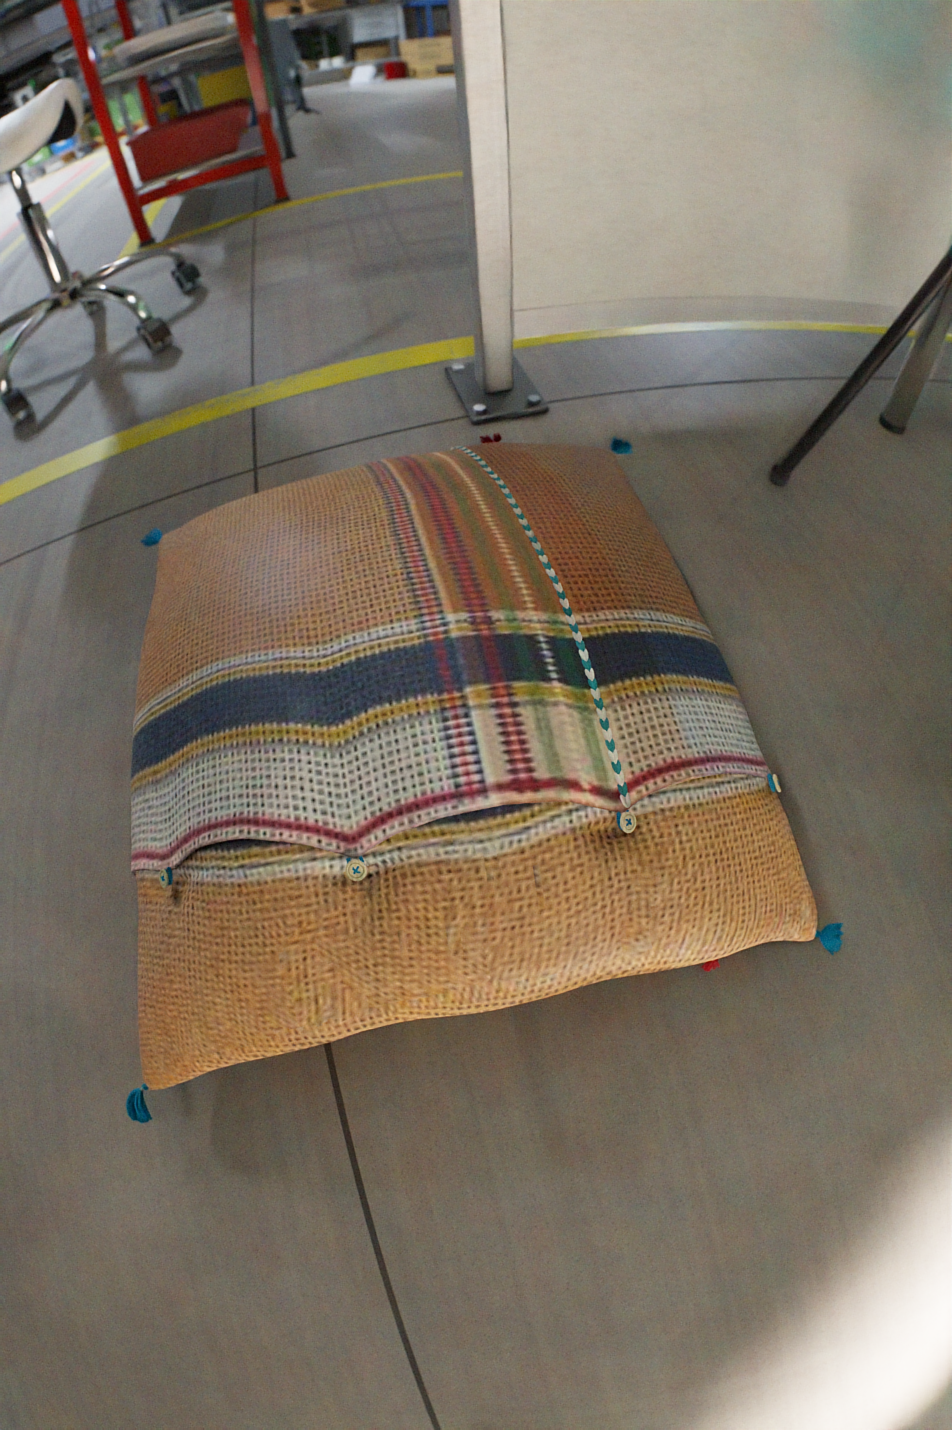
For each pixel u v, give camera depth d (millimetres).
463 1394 270
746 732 388
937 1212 288
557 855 332
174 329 929
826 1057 364
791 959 401
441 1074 387
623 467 643
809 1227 306
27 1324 275
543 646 371
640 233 544
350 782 347
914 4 217
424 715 351
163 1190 349
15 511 718
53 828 489
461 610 381
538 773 337
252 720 363
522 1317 300
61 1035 404
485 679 358
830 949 369
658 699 366
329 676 370
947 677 496
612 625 385
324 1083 387
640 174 477
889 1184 309
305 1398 268
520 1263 320
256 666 380
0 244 1999
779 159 454
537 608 383
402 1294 313
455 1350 290
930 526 589
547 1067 384
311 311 891
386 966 327
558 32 326
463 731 345
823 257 578
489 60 350
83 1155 358
